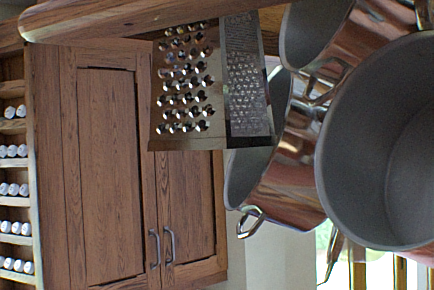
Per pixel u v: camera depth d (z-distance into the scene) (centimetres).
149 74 238.0
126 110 229.6
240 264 266.5
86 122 215.0
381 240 52.1
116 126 225.6
